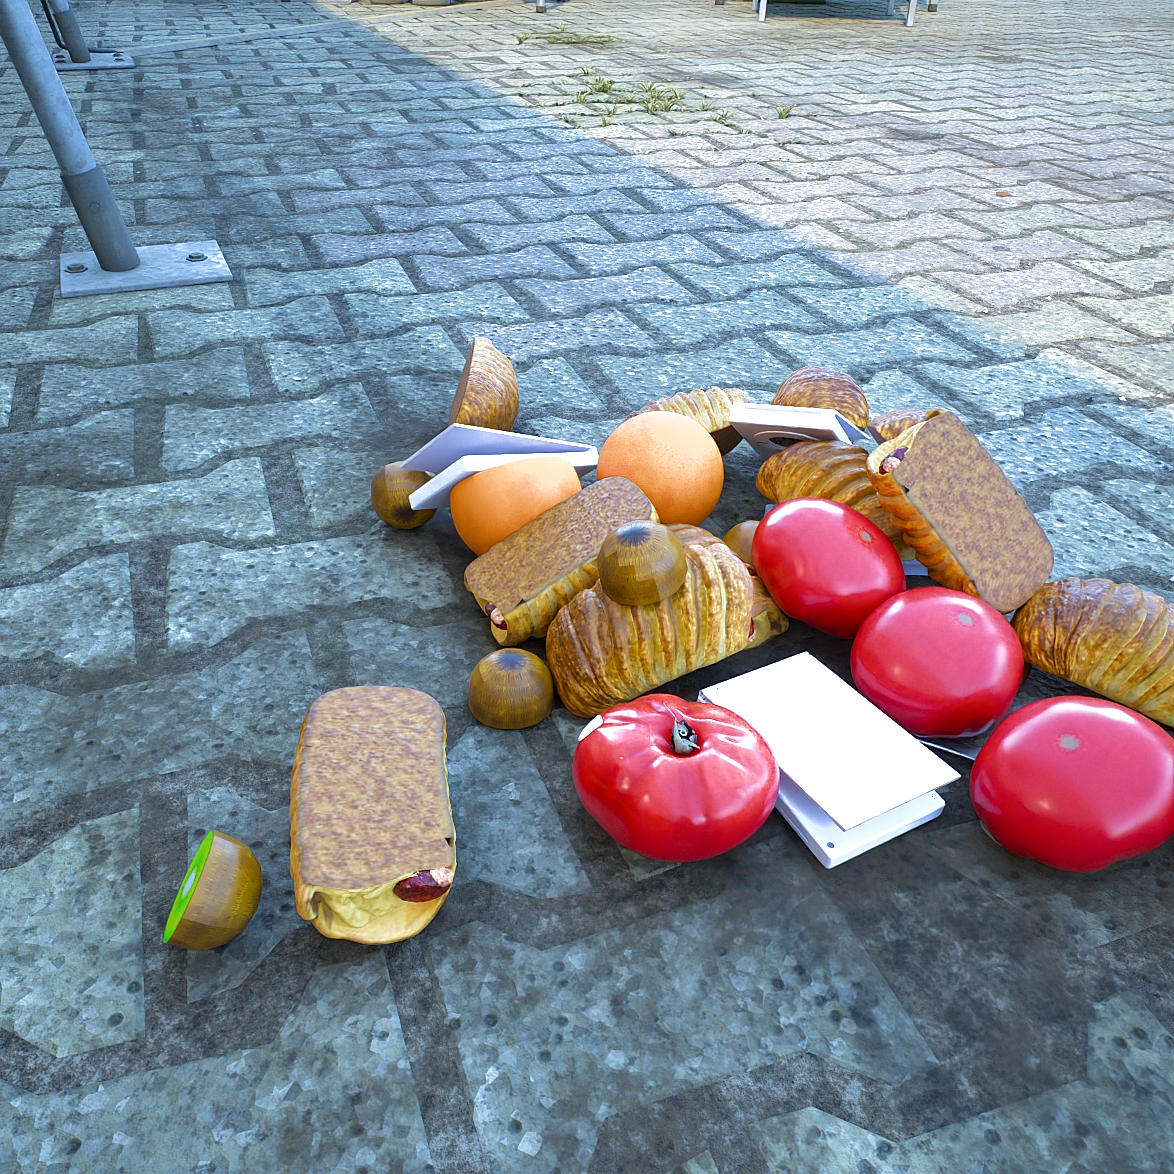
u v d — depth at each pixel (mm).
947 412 690
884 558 669
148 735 621
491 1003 476
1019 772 531
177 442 943
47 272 1339
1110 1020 476
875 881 542
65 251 1415
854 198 1761
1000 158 2057
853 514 685
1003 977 495
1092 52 3555
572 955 498
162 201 1645
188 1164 414
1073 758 522
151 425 977
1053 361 1155
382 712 553
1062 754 526
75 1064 449
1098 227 1643
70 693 654
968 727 603
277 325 1198
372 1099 438
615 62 3095
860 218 1651
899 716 607
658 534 608
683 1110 438
